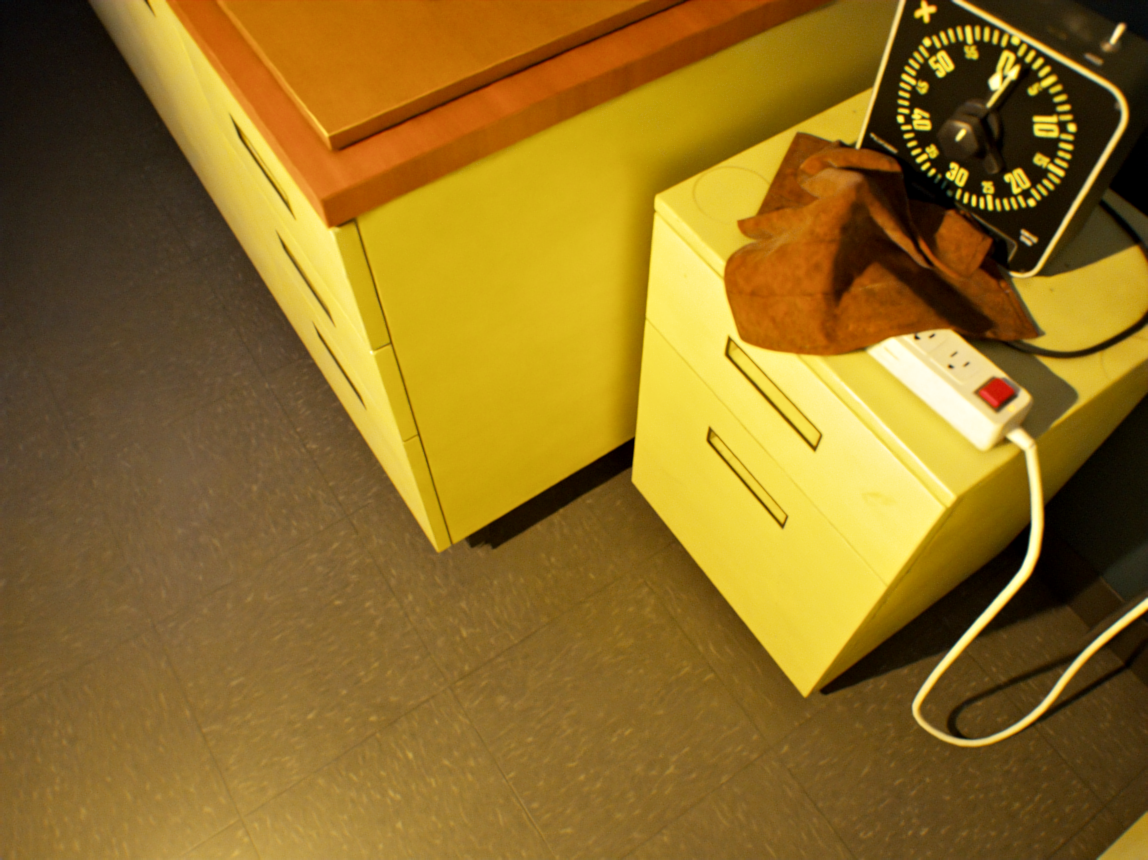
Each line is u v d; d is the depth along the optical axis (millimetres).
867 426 760
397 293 804
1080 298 803
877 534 827
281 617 1284
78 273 1620
